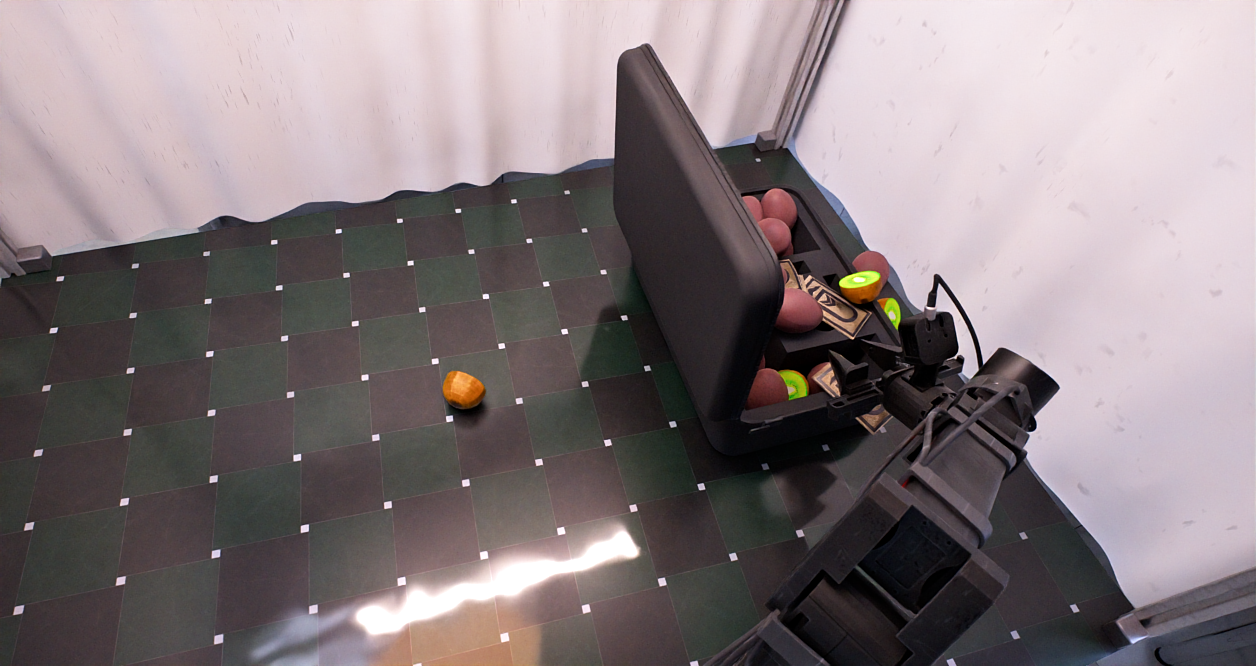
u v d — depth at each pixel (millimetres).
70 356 889
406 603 752
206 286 977
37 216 940
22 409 840
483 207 1128
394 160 1081
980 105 906
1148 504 805
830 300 939
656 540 823
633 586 788
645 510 844
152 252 1003
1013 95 861
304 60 900
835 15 1090
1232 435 704
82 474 800
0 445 810
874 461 919
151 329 926
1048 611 821
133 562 749
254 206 1035
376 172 1072
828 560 410
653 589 789
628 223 915
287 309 968
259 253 1022
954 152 966
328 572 763
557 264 1070
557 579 784
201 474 814
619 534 823
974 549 392
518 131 1119
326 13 857
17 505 772
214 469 820
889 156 1080
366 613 742
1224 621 1679
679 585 794
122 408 854
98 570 740
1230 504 718
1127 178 738
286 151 1007
